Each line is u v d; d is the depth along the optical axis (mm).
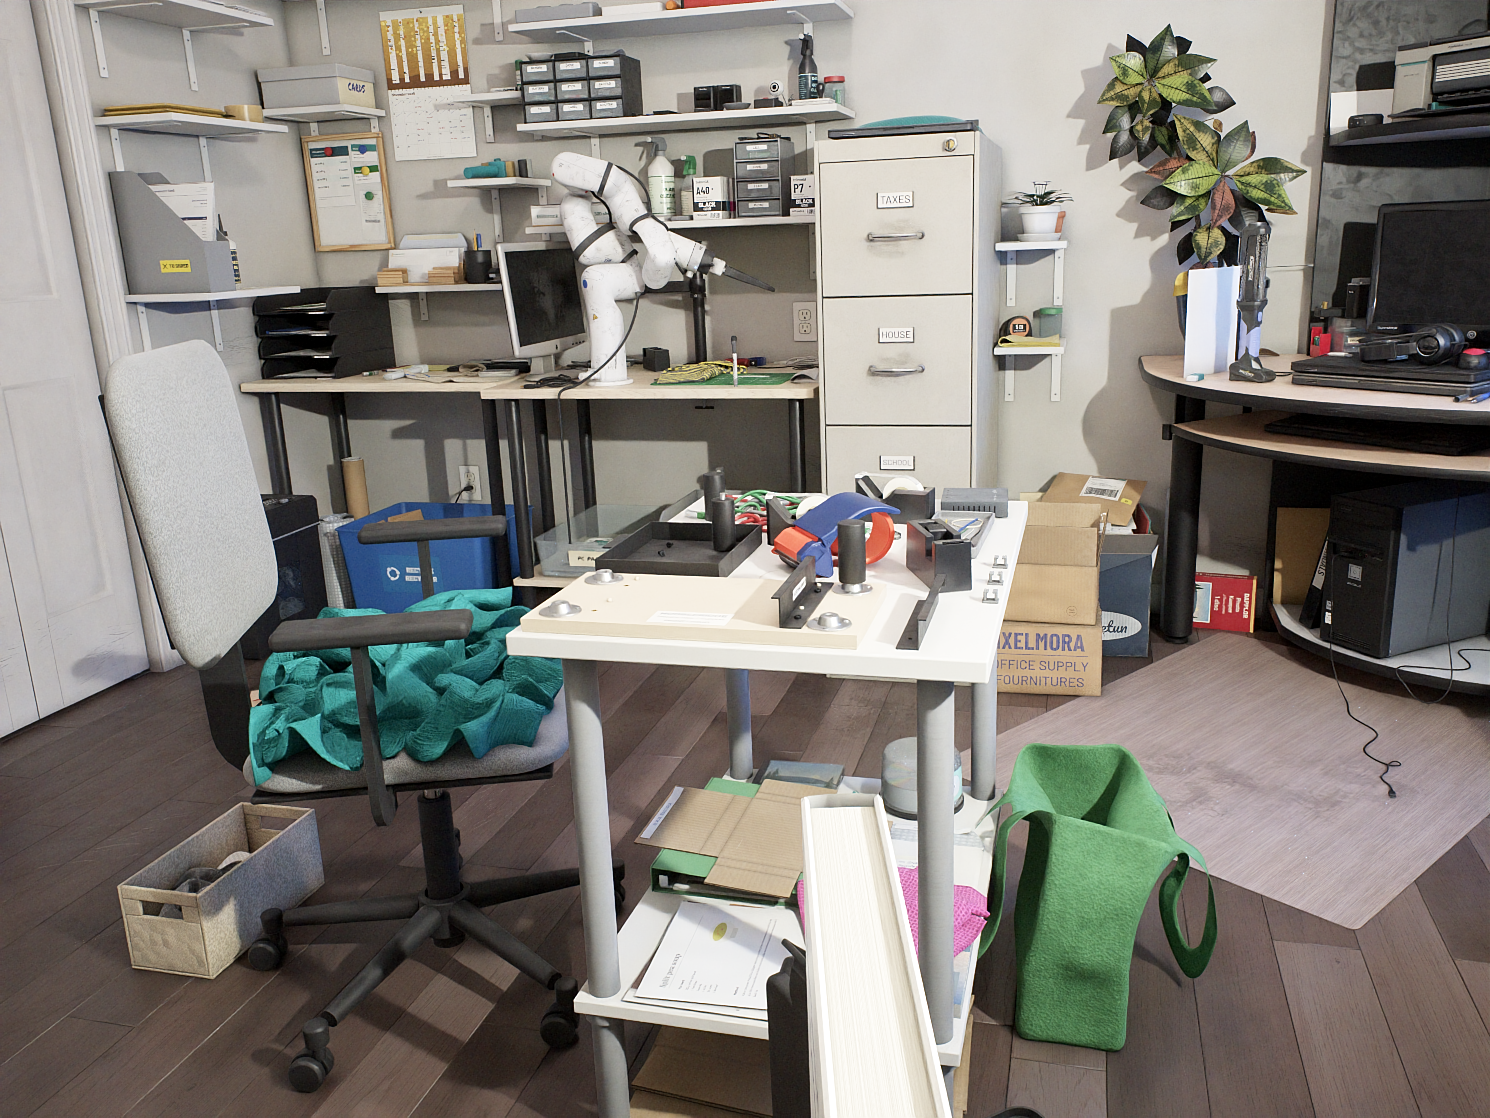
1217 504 3439
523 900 2136
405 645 1798
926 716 1285
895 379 2895
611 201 3193
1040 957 1680
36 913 2162
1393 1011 1759
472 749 1568
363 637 1486
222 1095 1678
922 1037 258
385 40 3729
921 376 2877
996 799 1963
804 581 1380
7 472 2919
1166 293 3333
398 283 3776
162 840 2411
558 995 1729
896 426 2927
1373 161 3053
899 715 2879
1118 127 3081
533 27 3342
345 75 3615
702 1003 1464
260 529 1876
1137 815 1810
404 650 1683
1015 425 3530
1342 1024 1734
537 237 3767
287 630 1491
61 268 3052
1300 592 3247
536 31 3381
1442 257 2767
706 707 2973
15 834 2462
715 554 1643
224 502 1744
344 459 3927
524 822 2422
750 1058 1681
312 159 3890
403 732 1651
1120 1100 1600
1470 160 2999
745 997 1468
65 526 3089
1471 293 2731
